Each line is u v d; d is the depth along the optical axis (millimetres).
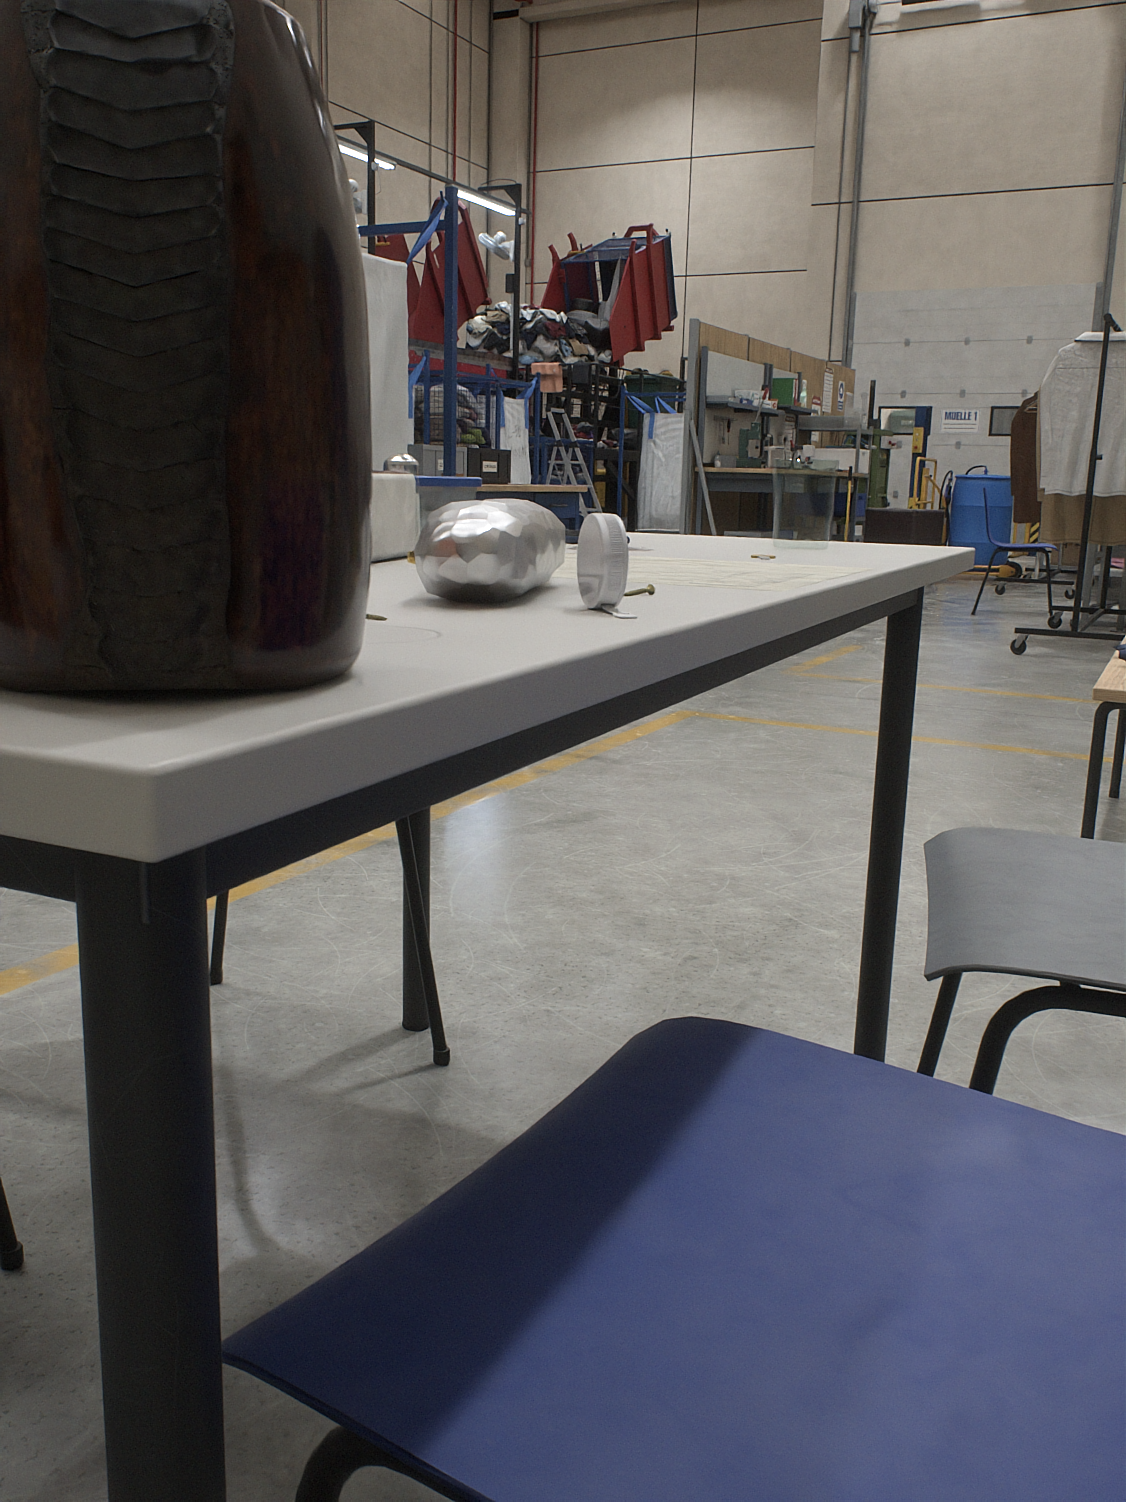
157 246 368
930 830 3139
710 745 4074
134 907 394
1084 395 6256
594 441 15863
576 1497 476
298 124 398
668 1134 744
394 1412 510
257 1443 1111
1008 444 16677
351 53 20671
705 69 22919
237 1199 1481
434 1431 502
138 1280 420
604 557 692
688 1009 2043
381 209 21835
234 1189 1501
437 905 2503
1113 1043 1958
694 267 23625
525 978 2152
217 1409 449
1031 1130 764
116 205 365
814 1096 792
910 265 16935
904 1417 534
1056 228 16084
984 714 4754
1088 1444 520
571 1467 490
